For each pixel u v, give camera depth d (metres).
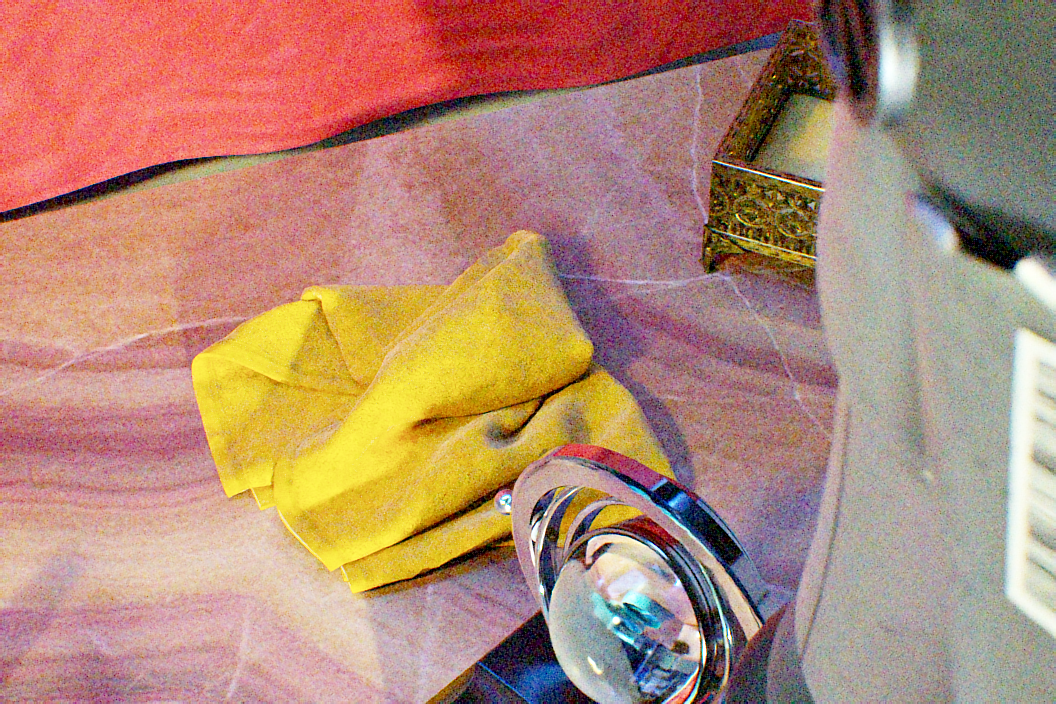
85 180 1.371
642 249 1.334
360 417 1.193
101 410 1.255
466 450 1.190
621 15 1.403
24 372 1.274
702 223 1.348
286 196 1.367
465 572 1.178
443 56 1.399
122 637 1.153
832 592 0.435
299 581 1.175
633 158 1.386
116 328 1.296
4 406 1.257
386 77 1.394
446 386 1.208
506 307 1.241
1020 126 0.205
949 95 0.210
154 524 1.201
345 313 1.269
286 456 1.208
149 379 1.270
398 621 1.158
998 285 0.221
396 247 1.337
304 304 1.277
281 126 1.381
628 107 1.417
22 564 1.184
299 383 1.258
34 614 1.163
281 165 1.385
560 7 1.387
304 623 1.158
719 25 1.442
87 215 1.358
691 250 1.333
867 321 0.298
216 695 1.129
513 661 1.047
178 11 1.313
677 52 1.442
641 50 1.428
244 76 1.351
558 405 1.230
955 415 0.237
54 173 1.358
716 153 1.272
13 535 1.197
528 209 1.357
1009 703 0.249
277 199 1.365
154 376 1.271
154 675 1.137
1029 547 0.233
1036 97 0.201
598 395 1.244
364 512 1.191
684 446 1.233
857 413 0.340
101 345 1.287
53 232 1.348
